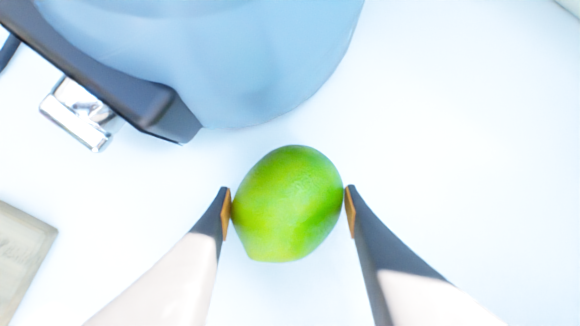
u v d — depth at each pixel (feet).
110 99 0.433
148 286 0.408
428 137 0.705
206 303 0.435
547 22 0.722
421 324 0.358
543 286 0.699
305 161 0.561
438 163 0.704
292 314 0.684
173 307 0.382
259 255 0.554
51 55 0.434
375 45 0.710
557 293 0.699
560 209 0.706
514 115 0.712
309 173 0.550
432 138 0.706
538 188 0.707
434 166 0.703
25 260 0.627
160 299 0.391
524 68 0.716
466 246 0.698
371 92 0.706
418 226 0.697
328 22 0.429
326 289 0.688
